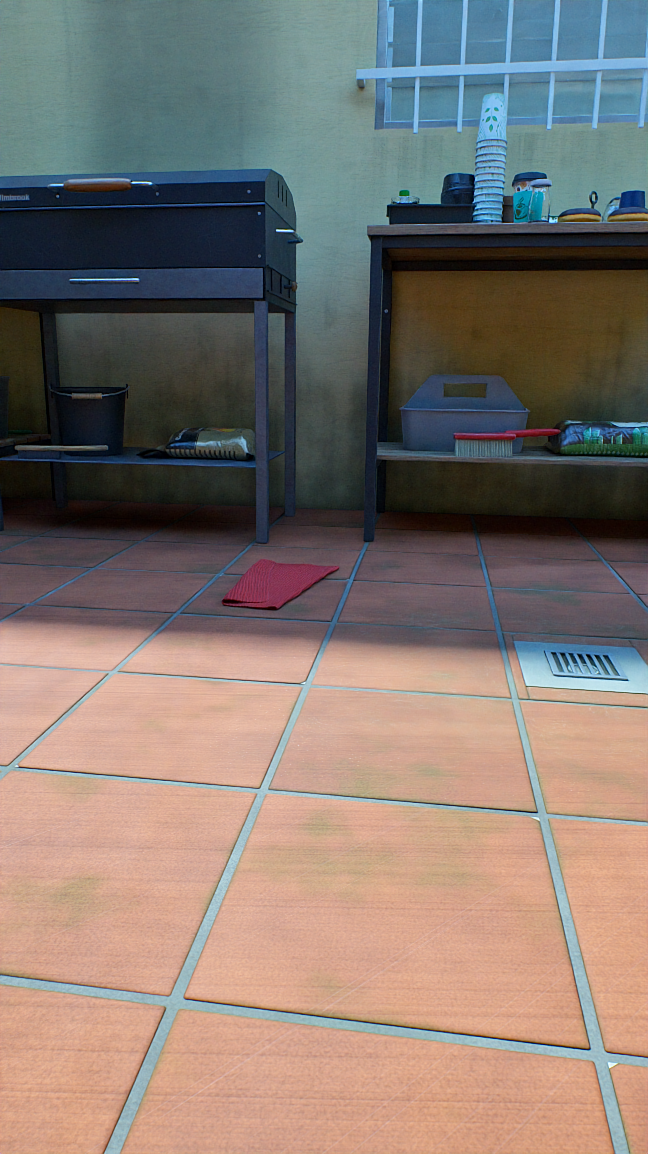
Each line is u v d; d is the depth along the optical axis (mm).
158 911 661
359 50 2262
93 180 1851
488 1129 471
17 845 749
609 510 2473
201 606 1515
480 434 2051
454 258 2290
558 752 946
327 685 1144
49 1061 515
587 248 2077
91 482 2706
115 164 2439
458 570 1812
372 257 1934
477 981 587
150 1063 517
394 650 1287
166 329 2540
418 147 2301
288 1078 504
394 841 762
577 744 966
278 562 1868
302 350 2493
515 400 2218
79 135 2434
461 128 2216
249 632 1368
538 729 1006
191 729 996
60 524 2296
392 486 2556
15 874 706
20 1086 496
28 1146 458
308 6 2254
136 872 712
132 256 1941
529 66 2150
